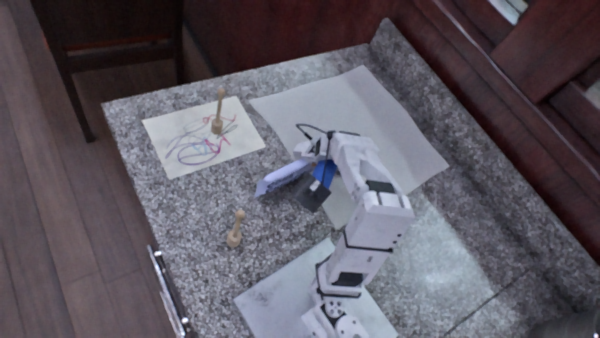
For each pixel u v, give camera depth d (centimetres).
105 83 174.3
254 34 144.3
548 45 59.1
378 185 39.7
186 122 67.0
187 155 63.7
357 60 87.5
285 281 56.1
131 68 182.4
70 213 141.2
